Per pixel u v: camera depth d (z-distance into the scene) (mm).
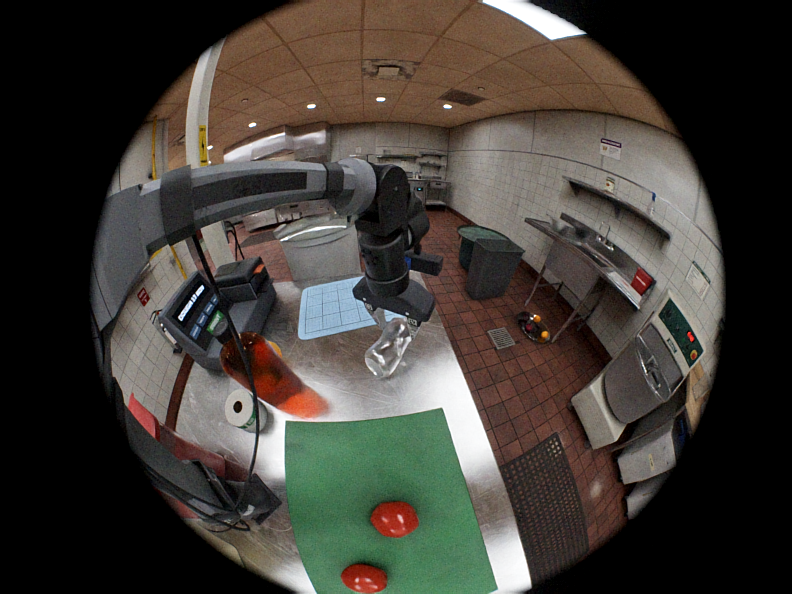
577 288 1136
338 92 1399
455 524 116
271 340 385
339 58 589
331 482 169
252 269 373
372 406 297
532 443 791
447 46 464
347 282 580
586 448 599
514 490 554
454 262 2560
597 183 985
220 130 964
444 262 2541
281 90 849
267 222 3746
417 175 4092
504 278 1803
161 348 533
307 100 1402
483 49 400
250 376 111
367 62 751
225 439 165
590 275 986
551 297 2047
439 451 226
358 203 139
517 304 1911
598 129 590
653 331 408
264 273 436
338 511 128
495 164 2625
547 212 1876
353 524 113
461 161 3731
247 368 109
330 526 101
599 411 604
